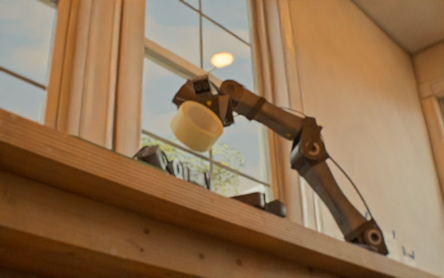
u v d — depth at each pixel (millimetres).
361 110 3293
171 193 733
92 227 697
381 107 3547
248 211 839
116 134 1778
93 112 1743
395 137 3549
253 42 2886
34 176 650
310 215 2452
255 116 1492
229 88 1491
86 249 683
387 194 3158
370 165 3120
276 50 2853
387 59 3962
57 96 1783
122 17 2000
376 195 3046
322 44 3213
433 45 4298
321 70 3079
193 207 755
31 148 598
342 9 3653
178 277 805
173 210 755
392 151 3431
